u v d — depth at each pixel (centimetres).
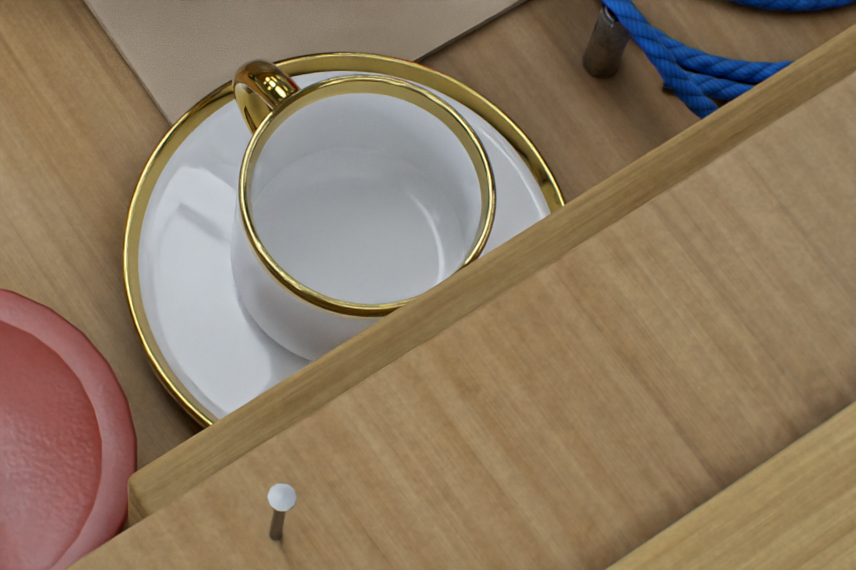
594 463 59.2
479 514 58.6
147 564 57.6
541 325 60.4
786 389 60.2
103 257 84.6
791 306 61.0
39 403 73.4
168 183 84.4
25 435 73.0
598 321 60.5
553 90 88.0
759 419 59.9
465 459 59.0
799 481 58.1
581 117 87.7
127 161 85.9
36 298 83.9
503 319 60.4
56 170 85.6
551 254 65.8
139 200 83.5
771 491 58.0
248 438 63.4
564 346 60.2
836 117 62.9
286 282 76.6
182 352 82.3
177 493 62.8
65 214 85.1
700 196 61.9
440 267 83.4
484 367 59.9
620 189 66.6
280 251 83.1
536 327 60.3
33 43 87.3
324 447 58.9
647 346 60.4
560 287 60.8
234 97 85.4
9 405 73.3
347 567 57.9
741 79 88.3
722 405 60.0
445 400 59.5
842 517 57.9
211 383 82.0
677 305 60.8
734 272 61.2
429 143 81.5
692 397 60.0
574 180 86.8
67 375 73.7
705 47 89.1
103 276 84.3
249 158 77.8
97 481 72.5
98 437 73.0
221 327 82.6
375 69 86.1
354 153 84.1
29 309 74.2
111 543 57.7
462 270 65.6
